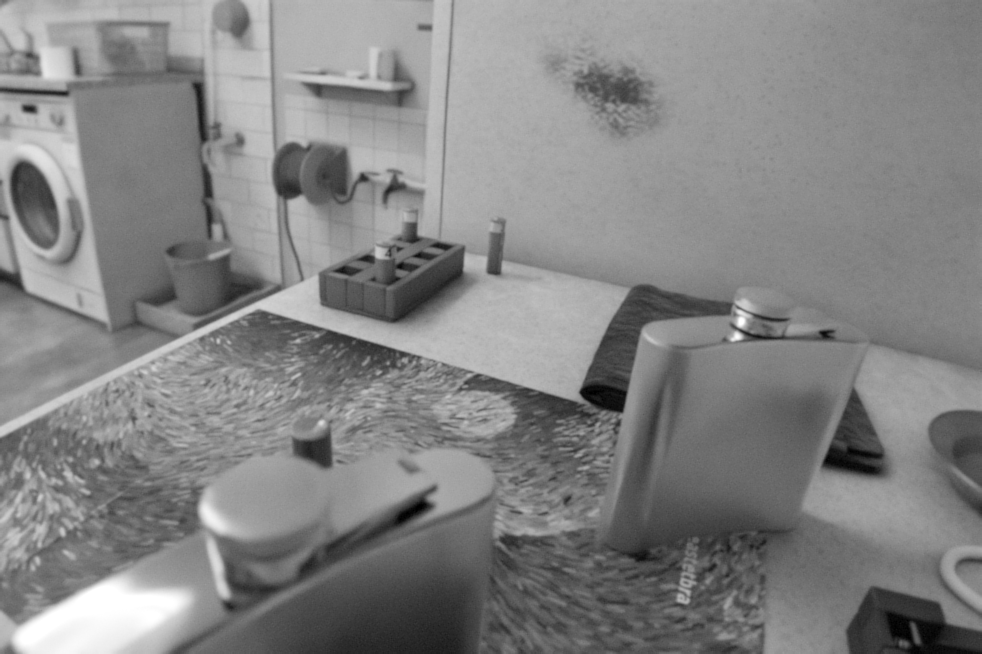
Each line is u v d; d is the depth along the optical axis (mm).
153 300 2231
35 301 2277
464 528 116
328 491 99
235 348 353
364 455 272
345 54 1955
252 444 272
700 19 417
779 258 457
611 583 216
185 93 2148
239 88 2165
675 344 193
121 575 92
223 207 2418
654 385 199
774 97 416
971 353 421
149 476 244
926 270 415
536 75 480
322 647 105
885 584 223
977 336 415
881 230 419
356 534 104
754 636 198
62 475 237
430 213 569
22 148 1920
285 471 102
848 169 414
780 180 436
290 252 2375
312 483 100
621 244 504
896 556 237
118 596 88
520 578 215
